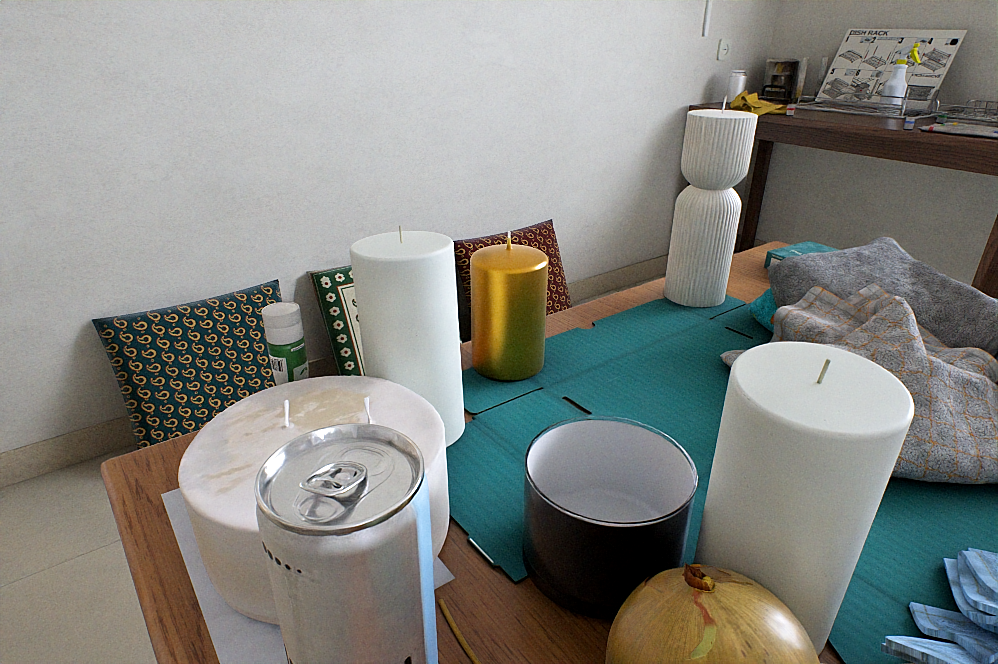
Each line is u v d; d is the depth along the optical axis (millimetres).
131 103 1437
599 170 2436
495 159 2116
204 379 1613
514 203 2235
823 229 2840
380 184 1890
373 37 1719
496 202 2184
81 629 1192
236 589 330
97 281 1525
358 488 209
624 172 2526
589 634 334
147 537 393
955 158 1904
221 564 326
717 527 300
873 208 2648
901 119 1979
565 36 2108
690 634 243
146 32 1406
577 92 2228
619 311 709
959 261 2450
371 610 203
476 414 518
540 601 352
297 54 1616
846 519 261
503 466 455
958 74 2296
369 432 234
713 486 301
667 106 2540
